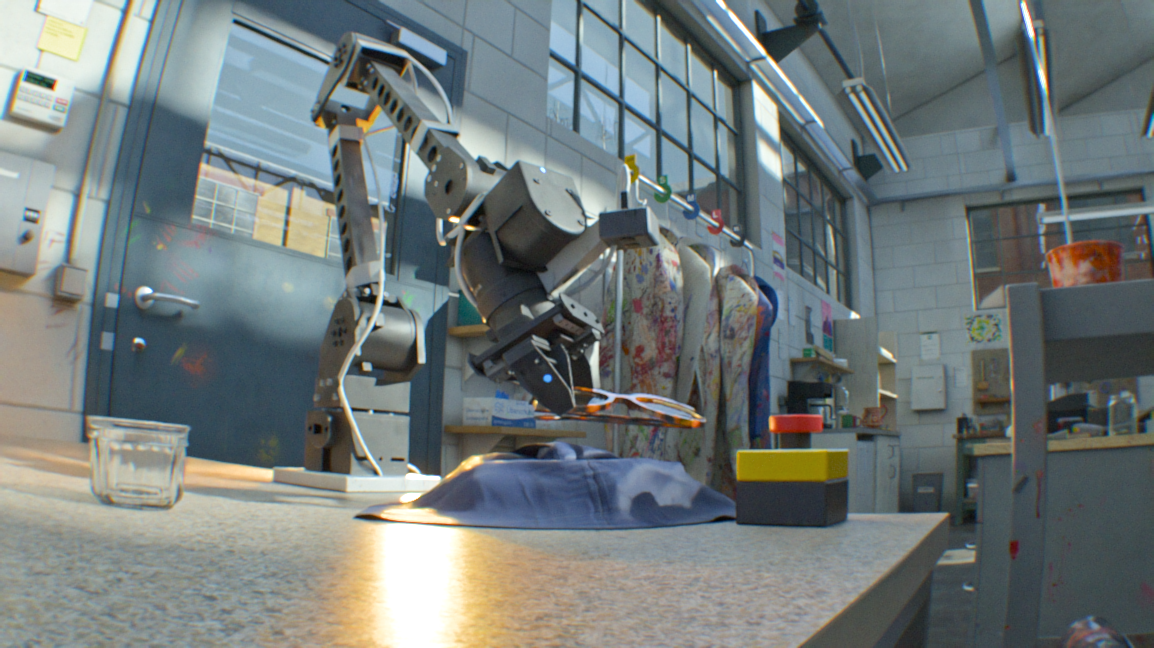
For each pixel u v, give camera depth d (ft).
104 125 4.866
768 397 11.799
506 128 9.151
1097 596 4.554
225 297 5.771
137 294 5.057
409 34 7.511
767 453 1.671
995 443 5.289
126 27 4.914
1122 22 17.716
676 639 0.630
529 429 7.771
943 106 25.203
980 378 23.149
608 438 9.078
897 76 23.576
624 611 0.752
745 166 16.767
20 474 1.505
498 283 1.973
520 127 9.365
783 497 1.631
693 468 9.704
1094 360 1.735
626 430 8.867
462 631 0.639
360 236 2.779
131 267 5.041
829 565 1.029
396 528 1.427
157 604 0.584
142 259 5.127
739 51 16.407
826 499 1.577
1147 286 1.291
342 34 6.938
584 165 10.529
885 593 0.936
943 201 24.851
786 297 17.355
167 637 0.490
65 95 4.484
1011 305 1.412
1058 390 9.611
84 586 0.588
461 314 8.068
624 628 0.674
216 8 5.687
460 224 2.029
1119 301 1.329
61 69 4.504
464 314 8.042
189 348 5.449
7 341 4.151
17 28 4.133
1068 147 22.147
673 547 1.289
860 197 25.530
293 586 0.766
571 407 1.852
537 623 0.687
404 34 7.449
